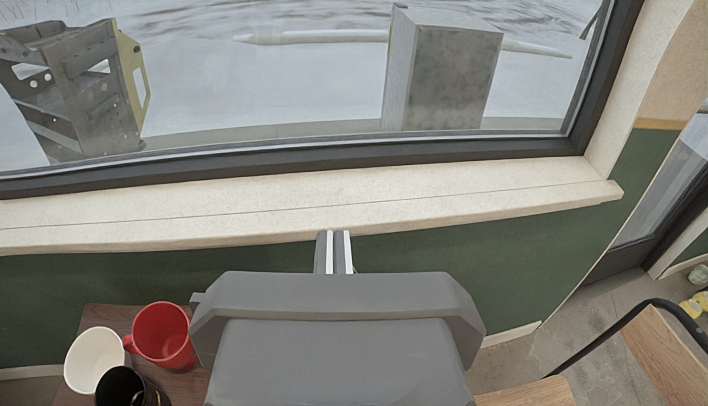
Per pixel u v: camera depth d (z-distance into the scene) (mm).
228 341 104
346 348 106
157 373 443
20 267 532
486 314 1032
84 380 384
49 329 722
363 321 118
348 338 110
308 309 118
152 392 361
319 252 174
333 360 101
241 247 604
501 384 1128
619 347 1196
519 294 985
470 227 688
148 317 446
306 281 132
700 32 443
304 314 117
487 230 707
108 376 348
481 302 955
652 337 508
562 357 1195
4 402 858
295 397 85
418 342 109
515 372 1163
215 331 117
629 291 1429
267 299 121
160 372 445
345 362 101
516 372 1163
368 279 135
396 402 84
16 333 712
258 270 658
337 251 176
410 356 104
